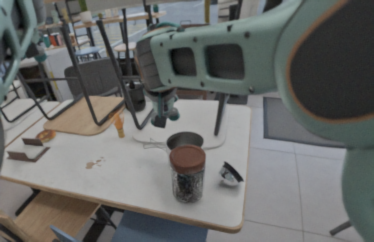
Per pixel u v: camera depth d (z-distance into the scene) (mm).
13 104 1481
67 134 1049
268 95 2641
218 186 671
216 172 717
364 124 114
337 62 108
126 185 732
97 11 2736
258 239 1297
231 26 168
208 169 733
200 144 721
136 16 2299
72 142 987
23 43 238
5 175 876
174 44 239
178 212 620
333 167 1618
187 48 242
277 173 1667
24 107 1388
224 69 209
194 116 982
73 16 2892
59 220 1038
